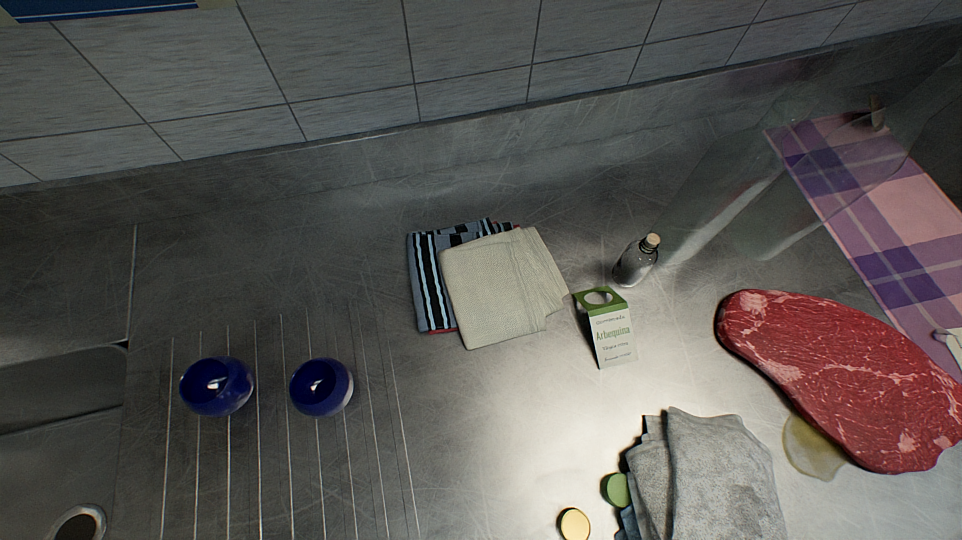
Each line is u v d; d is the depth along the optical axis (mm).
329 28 445
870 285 595
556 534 468
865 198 652
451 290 549
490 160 671
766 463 470
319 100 516
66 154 506
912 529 480
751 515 423
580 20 508
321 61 474
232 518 469
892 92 740
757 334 545
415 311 567
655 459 465
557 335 558
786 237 624
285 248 601
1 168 505
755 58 639
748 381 539
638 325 566
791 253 614
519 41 511
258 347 544
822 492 492
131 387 523
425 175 657
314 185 626
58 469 693
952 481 501
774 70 655
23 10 377
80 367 579
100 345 543
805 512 483
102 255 591
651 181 660
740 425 485
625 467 496
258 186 601
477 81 547
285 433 502
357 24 448
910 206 647
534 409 520
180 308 563
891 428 504
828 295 589
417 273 564
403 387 527
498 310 547
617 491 470
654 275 596
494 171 663
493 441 504
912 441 499
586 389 531
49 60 416
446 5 452
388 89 525
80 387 632
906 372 529
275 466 490
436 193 644
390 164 625
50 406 664
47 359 540
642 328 564
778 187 659
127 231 607
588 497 483
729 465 449
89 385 633
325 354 542
